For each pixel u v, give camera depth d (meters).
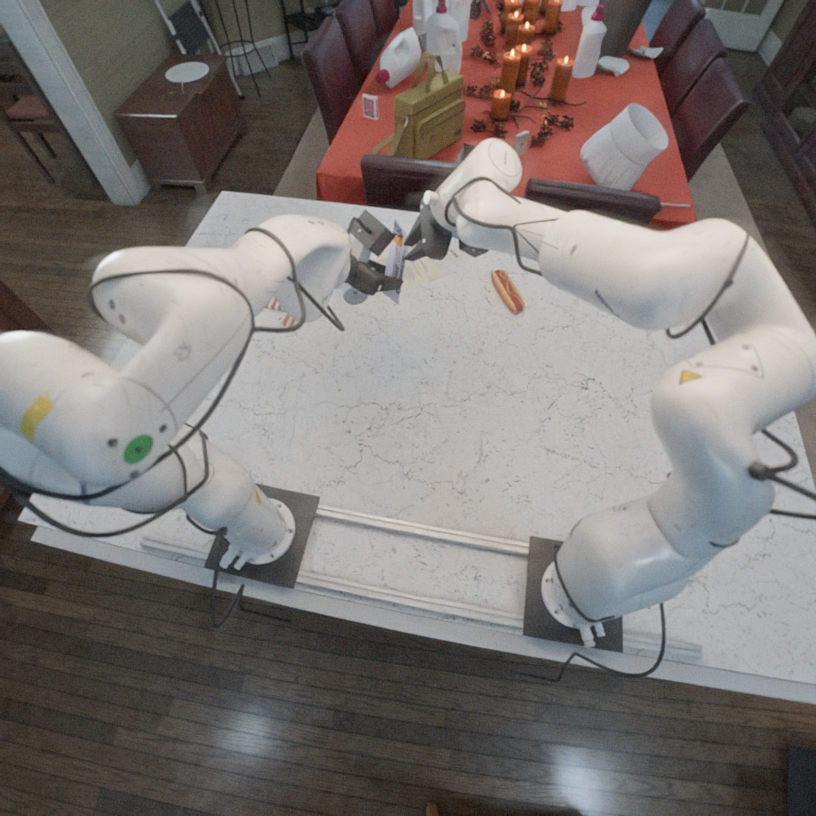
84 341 2.241
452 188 0.621
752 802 1.313
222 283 0.368
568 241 0.436
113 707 1.443
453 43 2.335
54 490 0.383
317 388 1.049
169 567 0.843
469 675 1.511
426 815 1.275
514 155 0.587
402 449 0.972
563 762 1.378
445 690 1.487
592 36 1.991
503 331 1.137
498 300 1.191
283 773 1.361
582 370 1.079
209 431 0.990
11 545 1.713
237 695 1.471
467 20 2.291
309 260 0.581
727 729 1.416
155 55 2.765
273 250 0.496
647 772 1.360
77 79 2.208
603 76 2.173
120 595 1.628
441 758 1.386
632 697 1.471
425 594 0.822
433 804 1.312
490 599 0.817
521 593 0.823
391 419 1.009
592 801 1.324
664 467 0.951
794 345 0.360
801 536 0.872
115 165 2.561
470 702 1.468
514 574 0.840
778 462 0.956
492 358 1.095
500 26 2.480
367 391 1.045
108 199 2.845
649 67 2.241
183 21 2.848
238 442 0.977
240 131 3.162
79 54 2.211
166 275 0.354
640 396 1.042
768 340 0.366
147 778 1.345
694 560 0.435
